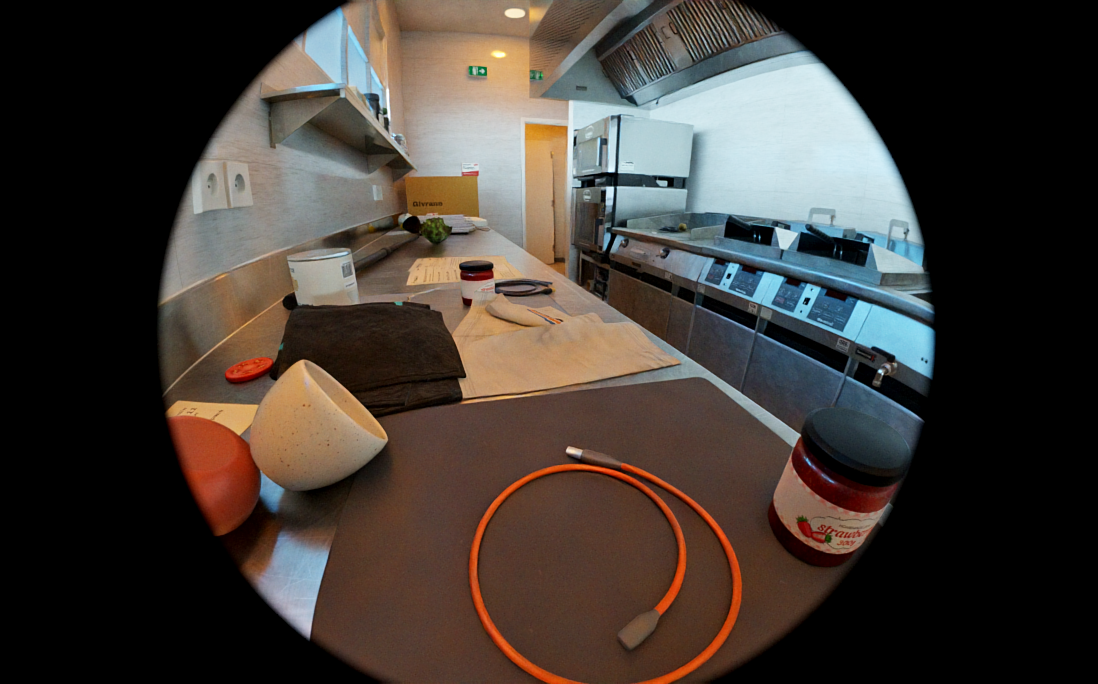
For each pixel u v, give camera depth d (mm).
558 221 5930
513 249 1377
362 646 134
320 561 179
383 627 146
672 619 153
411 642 141
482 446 279
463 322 557
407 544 193
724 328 1538
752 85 1996
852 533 151
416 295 686
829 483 156
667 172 2484
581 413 323
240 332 518
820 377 1094
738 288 1426
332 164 1137
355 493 227
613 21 1453
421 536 199
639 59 2433
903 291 900
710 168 2519
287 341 343
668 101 2784
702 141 2553
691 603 160
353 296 549
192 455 163
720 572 175
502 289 768
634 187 2459
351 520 206
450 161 3896
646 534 202
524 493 233
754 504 219
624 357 438
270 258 655
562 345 458
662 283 2031
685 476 247
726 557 183
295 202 827
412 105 3558
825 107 1549
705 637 142
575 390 366
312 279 492
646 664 133
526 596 166
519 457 267
